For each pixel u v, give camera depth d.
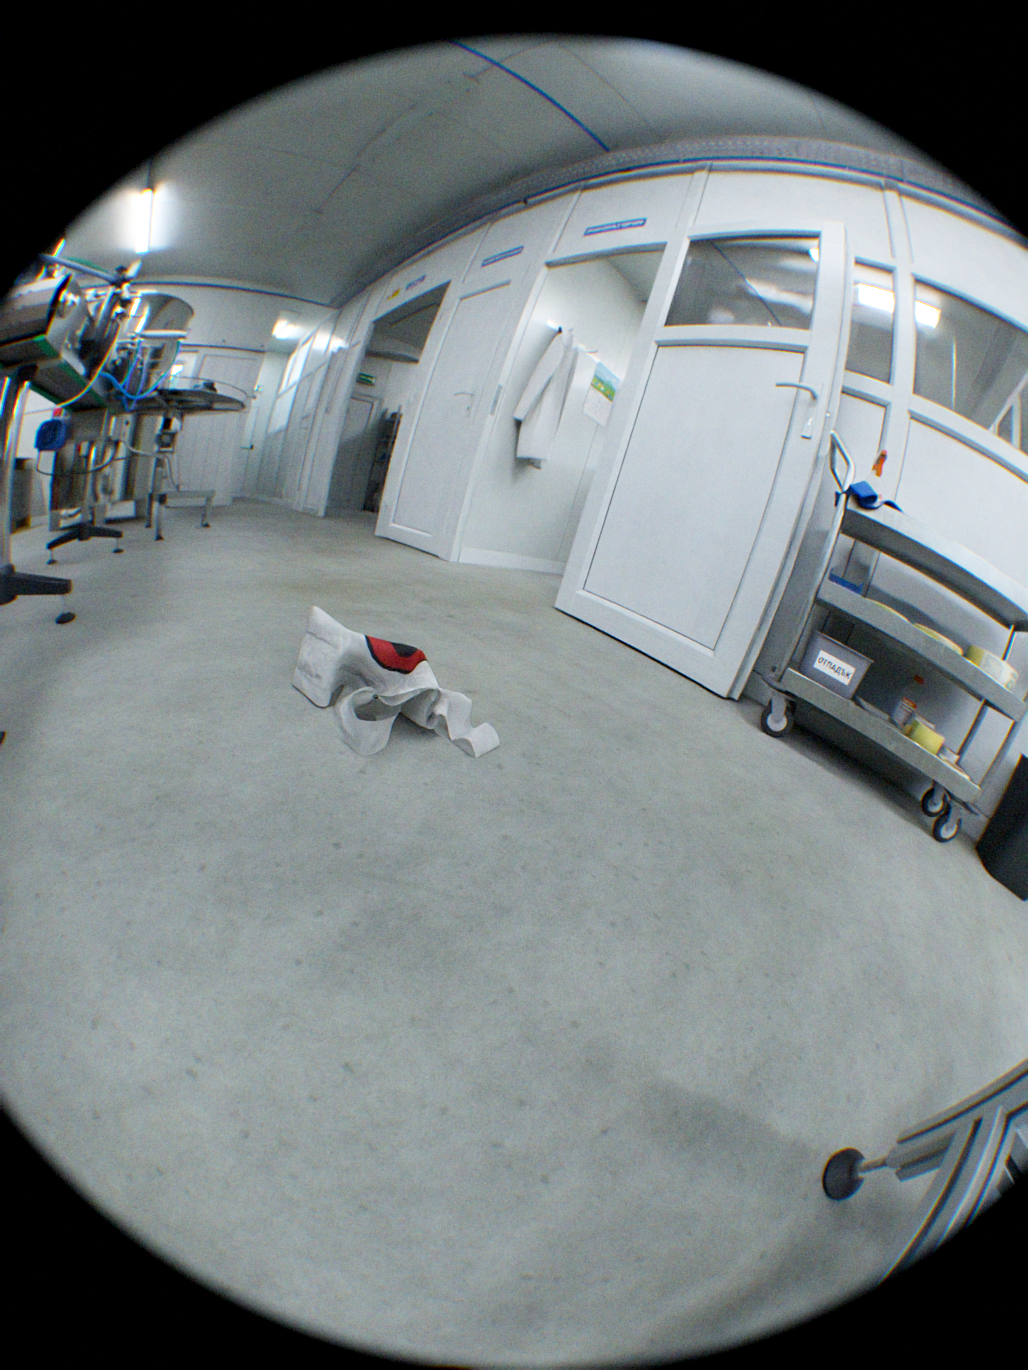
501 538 2.407
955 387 0.928
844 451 0.664
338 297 2.506
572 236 1.140
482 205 1.155
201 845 0.273
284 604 0.897
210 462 3.049
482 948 0.298
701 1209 0.090
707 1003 0.280
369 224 1.358
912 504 0.778
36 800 0.170
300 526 2.450
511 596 1.667
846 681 0.829
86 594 0.593
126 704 0.371
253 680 0.549
